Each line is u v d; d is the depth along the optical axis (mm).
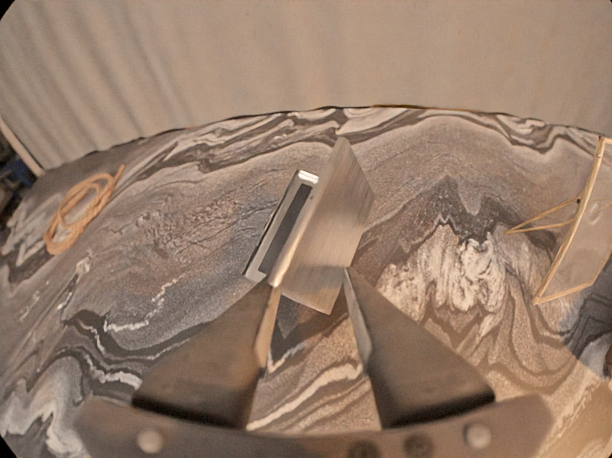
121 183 375
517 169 287
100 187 371
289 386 177
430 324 193
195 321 217
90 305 235
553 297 176
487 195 266
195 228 287
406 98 398
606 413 92
